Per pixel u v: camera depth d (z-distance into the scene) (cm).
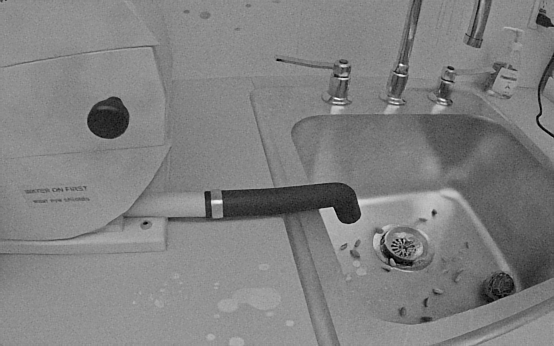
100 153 24.1
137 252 32.9
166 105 23.7
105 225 31.0
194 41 57.2
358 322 28.2
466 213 66.1
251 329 27.5
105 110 19.1
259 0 53.9
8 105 19.7
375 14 58.4
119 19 17.9
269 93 58.8
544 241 47.3
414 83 67.3
